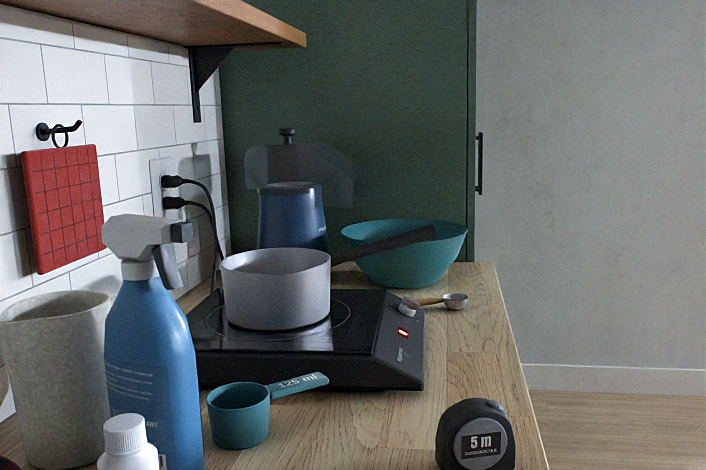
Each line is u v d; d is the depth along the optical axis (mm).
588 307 2702
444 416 601
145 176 1067
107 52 949
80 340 607
